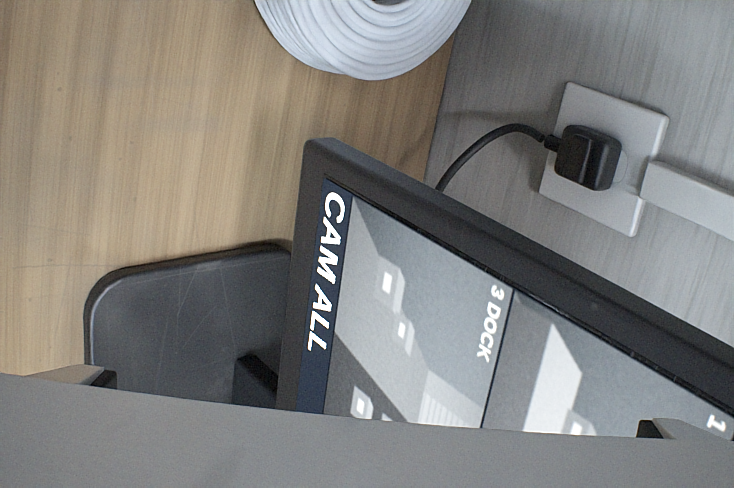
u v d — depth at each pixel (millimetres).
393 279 401
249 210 589
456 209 376
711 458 52
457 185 667
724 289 495
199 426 51
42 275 503
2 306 492
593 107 551
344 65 526
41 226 491
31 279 499
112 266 535
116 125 499
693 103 502
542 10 588
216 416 53
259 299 608
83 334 539
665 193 506
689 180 492
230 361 613
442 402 385
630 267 548
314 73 579
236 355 614
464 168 659
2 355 504
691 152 506
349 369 439
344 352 441
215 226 576
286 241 622
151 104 509
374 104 625
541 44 591
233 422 53
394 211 395
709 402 274
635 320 299
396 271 398
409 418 406
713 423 274
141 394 55
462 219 366
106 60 478
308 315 462
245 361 613
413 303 392
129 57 487
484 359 360
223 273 578
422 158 679
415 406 401
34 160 472
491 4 624
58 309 520
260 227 601
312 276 454
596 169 528
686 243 514
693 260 511
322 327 453
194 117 532
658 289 532
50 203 489
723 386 271
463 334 368
